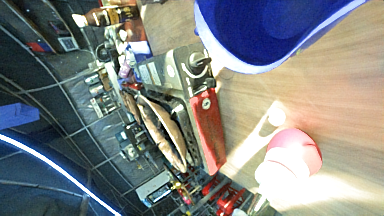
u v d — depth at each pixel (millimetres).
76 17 356
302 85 149
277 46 143
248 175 351
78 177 2482
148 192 3845
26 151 1669
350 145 140
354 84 118
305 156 136
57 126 2474
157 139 508
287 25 131
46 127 2367
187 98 253
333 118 138
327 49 119
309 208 225
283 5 126
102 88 2672
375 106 118
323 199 196
